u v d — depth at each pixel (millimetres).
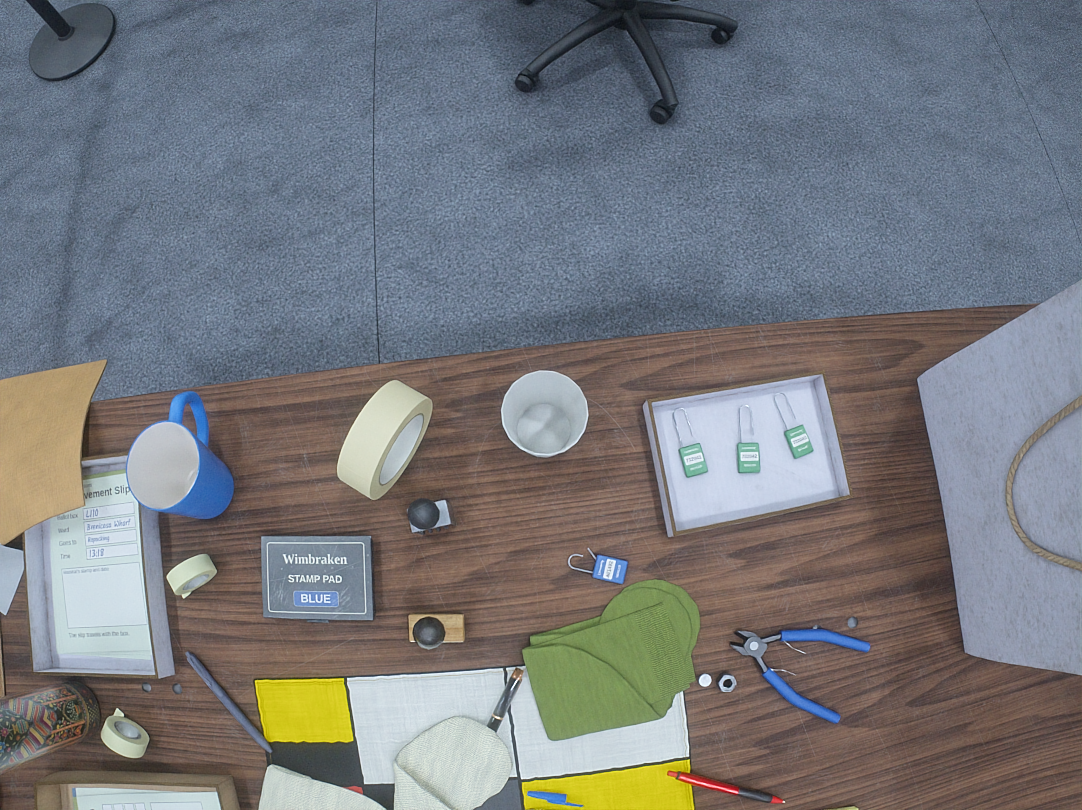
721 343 765
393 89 1706
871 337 771
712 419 741
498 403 744
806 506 696
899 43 1805
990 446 622
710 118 1703
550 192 1640
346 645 683
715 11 1796
